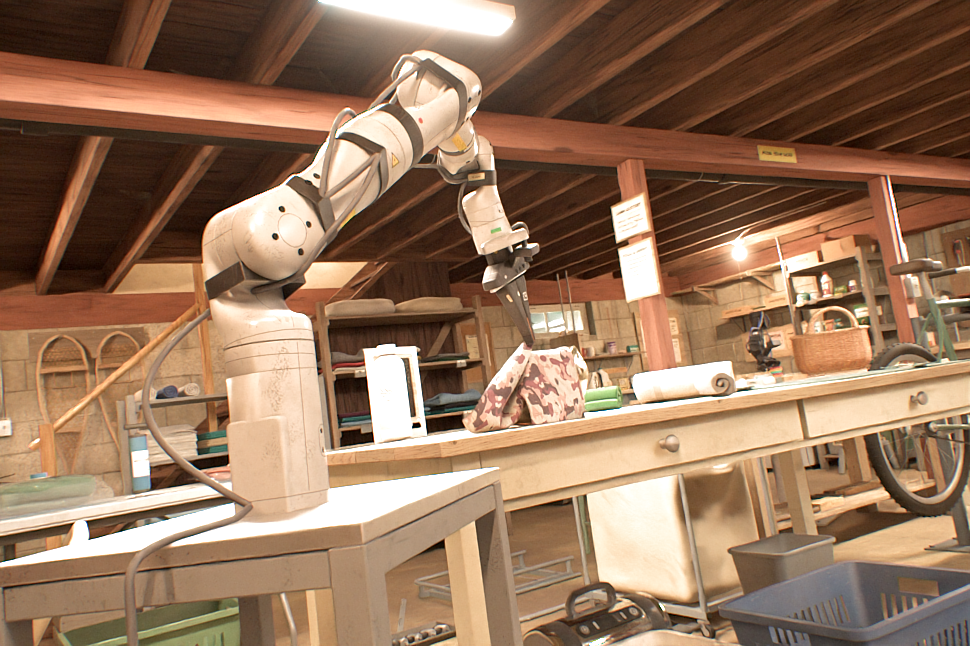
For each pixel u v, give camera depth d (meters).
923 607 1.897
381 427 1.815
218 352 6.052
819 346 4.440
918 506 3.020
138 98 2.534
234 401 0.821
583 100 3.810
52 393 5.430
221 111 2.668
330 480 1.756
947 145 5.208
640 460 1.522
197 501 3.002
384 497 0.791
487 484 0.928
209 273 0.852
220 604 3.344
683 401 1.812
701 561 2.899
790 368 7.755
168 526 0.842
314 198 0.861
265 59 2.687
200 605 3.351
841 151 4.587
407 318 5.629
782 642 2.186
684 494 2.811
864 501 4.038
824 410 1.843
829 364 4.428
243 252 0.820
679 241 7.105
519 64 2.879
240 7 2.622
